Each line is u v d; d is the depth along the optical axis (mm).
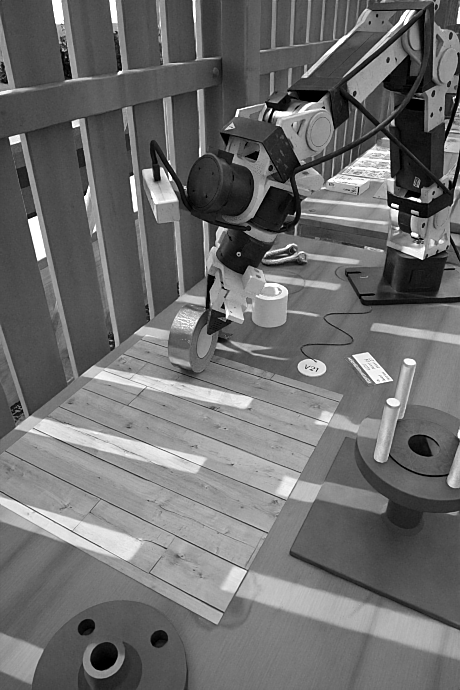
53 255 785
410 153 666
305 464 558
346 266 979
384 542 467
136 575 450
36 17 644
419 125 693
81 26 712
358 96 572
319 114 542
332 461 563
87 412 634
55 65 692
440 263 838
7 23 611
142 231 988
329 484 526
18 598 433
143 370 706
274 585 442
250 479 542
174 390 668
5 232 694
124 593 437
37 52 661
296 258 979
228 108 1043
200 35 977
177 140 994
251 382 681
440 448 430
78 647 382
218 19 1007
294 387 671
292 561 461
